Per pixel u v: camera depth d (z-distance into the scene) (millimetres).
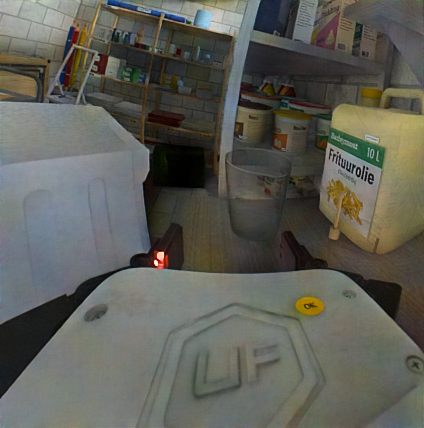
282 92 1337
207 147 2191
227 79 2425
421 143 317
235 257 202
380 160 307
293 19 683
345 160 376
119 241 277
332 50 581
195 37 2228
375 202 293
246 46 456
